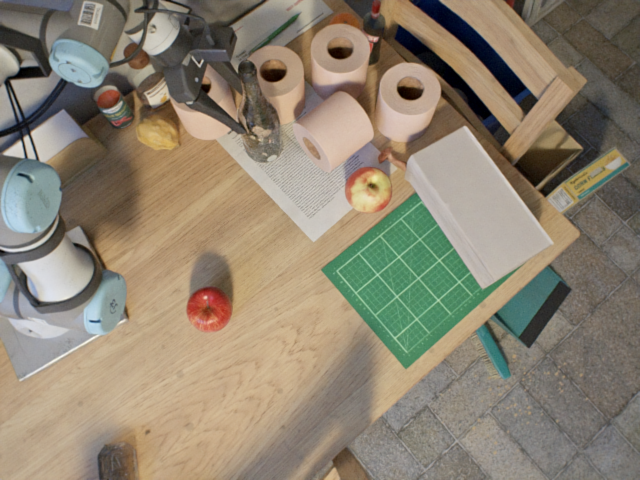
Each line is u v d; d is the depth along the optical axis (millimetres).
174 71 748
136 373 881
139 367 884
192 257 939
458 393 1585
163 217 961
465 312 905
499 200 892
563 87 816
